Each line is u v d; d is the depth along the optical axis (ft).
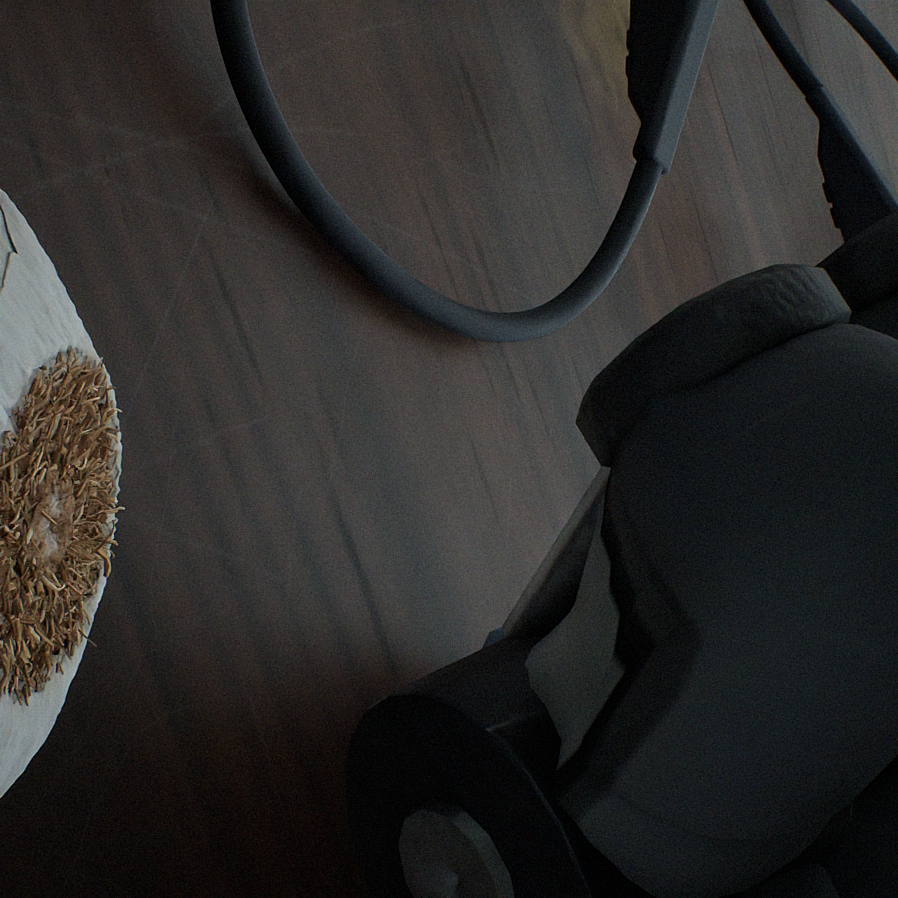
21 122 0.665
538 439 0.964
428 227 0.914
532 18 1.089
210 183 0.759
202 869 0.653
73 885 0.597
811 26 1.619
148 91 0.737
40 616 0.441
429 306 0.864
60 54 0.694
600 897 0.166
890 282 0.184
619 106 1.176
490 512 0.900
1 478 0.411
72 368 0.441
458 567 0.860
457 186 0.952
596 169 1.119
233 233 0.765
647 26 1.043
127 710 0.639
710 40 1.367
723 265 1.274
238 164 0.780
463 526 0.873
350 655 0.765
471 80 0.997
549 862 0.168
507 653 0.183
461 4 1.009
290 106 0.828
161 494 0.683
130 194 0.710
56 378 0.429
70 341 0.436
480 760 0.172
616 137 1.159
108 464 0.473
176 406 0.704
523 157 1.031
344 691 0.755
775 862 0.169
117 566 0.652
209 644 0.687
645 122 1.011
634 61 1.037
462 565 0.864
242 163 0.783
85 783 0.613
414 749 0.180
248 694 0.700
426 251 0.906
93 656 0.631
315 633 0.747
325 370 0.801
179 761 0.656
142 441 0.681
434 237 0.917
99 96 0.708
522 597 0.189
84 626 0.472
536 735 0.171
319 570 0.761
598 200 1.110
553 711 0.172
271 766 0.702
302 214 0.815
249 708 0.698
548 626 0.186
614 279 1.102
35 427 0.423
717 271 1.261
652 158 1.005
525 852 0.171
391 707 0.181
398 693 0.181
